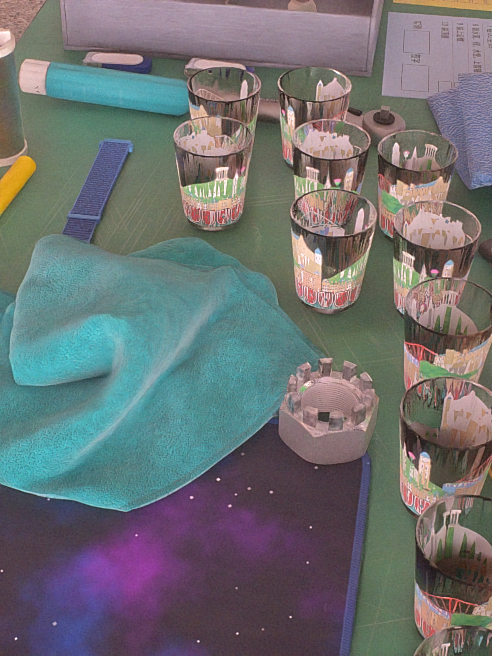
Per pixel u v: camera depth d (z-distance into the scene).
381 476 0.608
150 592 0.547
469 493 0.566
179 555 0.564
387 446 0.624
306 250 0.676
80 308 0.650
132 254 0.732
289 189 0.809
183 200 0.765
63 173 0.821
